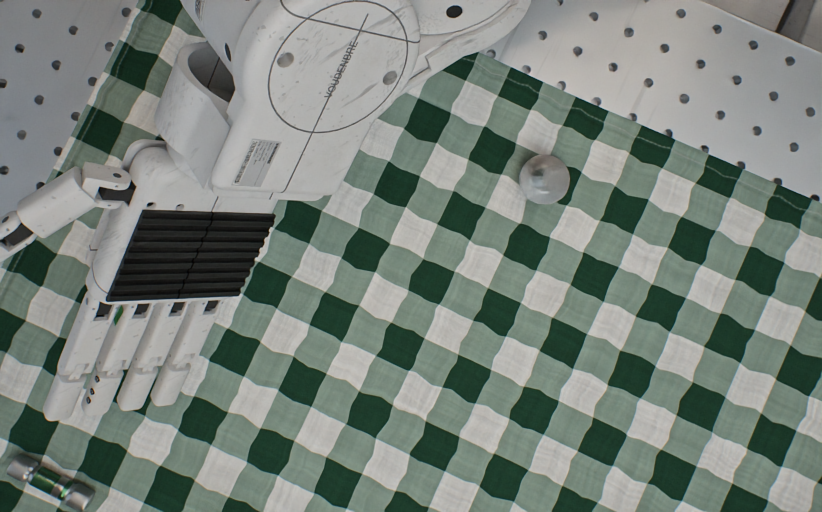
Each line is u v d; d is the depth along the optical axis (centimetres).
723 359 57.1
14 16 57.9
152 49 57.7
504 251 57.2
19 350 57.0
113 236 42.9
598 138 57.6
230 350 57.1
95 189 40.7
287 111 36.7
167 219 42.4
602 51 57.9
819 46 90.1
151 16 57.8
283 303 57.2
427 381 57.0
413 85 42.4
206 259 45.6
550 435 56.9
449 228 57.4
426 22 41.8
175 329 48.9
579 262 57.3
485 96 57.7
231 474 56.8
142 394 50.7
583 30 58.0
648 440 56.9
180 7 57.8
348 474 56.8
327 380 57.0
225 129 37.6
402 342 57.1
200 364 57.0
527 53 57.9
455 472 56.8
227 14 36.6
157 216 42.1
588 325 57.2
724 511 56.8
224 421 56.9
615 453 56.9
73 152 57.5
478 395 56.9
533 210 57.4
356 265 57.2
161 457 56.8
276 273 57.2
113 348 47.4
